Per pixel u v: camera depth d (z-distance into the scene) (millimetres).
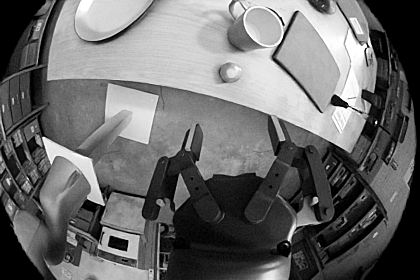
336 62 234
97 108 933
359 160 959
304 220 53
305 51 210
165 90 977
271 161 1585
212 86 267
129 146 1197
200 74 250
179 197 1724
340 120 367
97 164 1259
